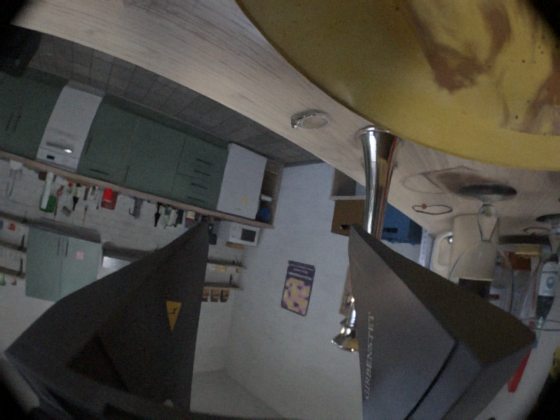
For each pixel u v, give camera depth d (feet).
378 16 0.178
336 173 7.376
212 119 7.709
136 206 7.374
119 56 0.332
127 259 7.242
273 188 11.144
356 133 0.528
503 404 1.714
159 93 6.231
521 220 0.816
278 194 10.961
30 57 2.915
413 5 0.165
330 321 7.655
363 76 0.262
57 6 0.168
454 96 0.256
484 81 0.222
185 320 0.241
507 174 0.474
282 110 0.494
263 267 10.632
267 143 9.122
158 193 7.386
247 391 9.331
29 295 4.661
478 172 0.530
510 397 1.589
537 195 0.508
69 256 5.881
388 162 0.475
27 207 5.403
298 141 0.639
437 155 0.521
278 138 8.499
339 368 6.867
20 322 4.719
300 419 7.137
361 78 0.266
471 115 0.269
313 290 8.485
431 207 1.010
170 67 0.375
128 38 0.286
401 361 0.164
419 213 1.182
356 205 6.536
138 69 4.994
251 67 0.364
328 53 0.235
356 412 5.852
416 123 0.325
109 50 0.310
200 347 10.270
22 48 2.249
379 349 0.208
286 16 0.189
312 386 7.323
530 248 1.103
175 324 0.214
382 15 0.177
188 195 8.126
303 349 8.084
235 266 10.774
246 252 11.725
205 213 8.698
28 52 2.632
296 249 9.521
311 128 0.527
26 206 5.372
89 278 6.333
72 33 0.241
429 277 0.181
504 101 0.230
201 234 0.301
